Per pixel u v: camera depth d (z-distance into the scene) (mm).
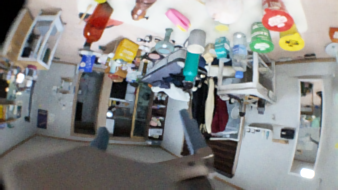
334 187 805
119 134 5447
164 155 3716
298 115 1400
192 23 489
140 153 3489
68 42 1590
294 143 1400
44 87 2238
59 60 2385
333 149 974
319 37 822
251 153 2037
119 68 2907
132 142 4149
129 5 369
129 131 5729
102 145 140
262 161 1851
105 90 3507
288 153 1534
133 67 2776
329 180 910
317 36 829
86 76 4041
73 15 934
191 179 85
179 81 2998
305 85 1328
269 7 231
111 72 2016
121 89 4172
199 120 1642
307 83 1302
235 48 495
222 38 554
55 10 680
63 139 2721
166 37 537
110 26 761
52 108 2484
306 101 1315
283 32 311
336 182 804
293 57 1481
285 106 1667
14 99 962
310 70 1329
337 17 396
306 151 1238
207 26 496
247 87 1443
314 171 1078
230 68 1906
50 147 1924
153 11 418
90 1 291
